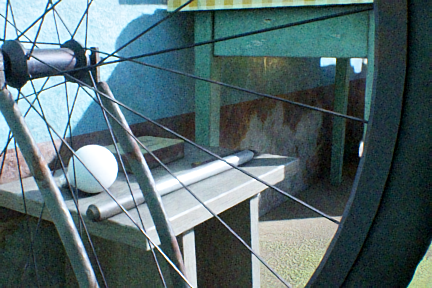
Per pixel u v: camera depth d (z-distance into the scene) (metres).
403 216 0.272
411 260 0.280
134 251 0.854
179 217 0.713
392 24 0.260
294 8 1.097
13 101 0.394
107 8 1.078
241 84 1.603
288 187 2.020
